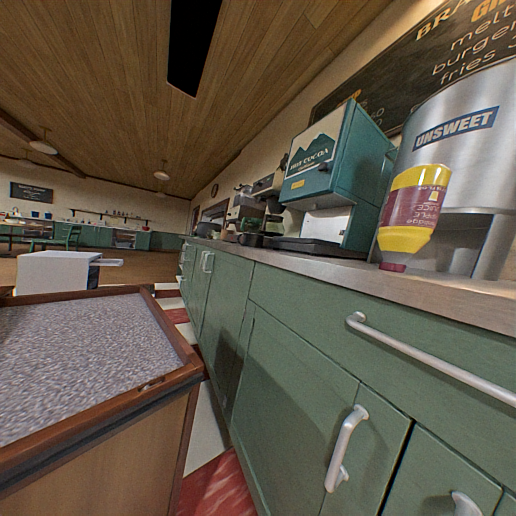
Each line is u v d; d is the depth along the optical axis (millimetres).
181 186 4598
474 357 149
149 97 1655
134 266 2998
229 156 2631
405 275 208
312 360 289
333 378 254
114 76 1470
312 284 308
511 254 463
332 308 269
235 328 549
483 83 303
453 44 621
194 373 270
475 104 308
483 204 301
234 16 982
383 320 209
